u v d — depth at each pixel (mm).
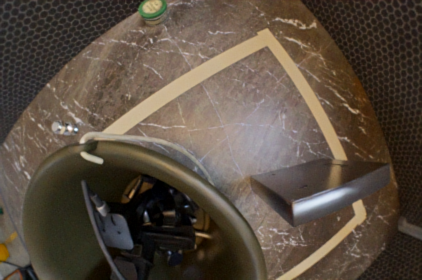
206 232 361
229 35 381
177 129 373
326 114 375
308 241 363
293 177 271
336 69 380
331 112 375
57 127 316
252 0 386
